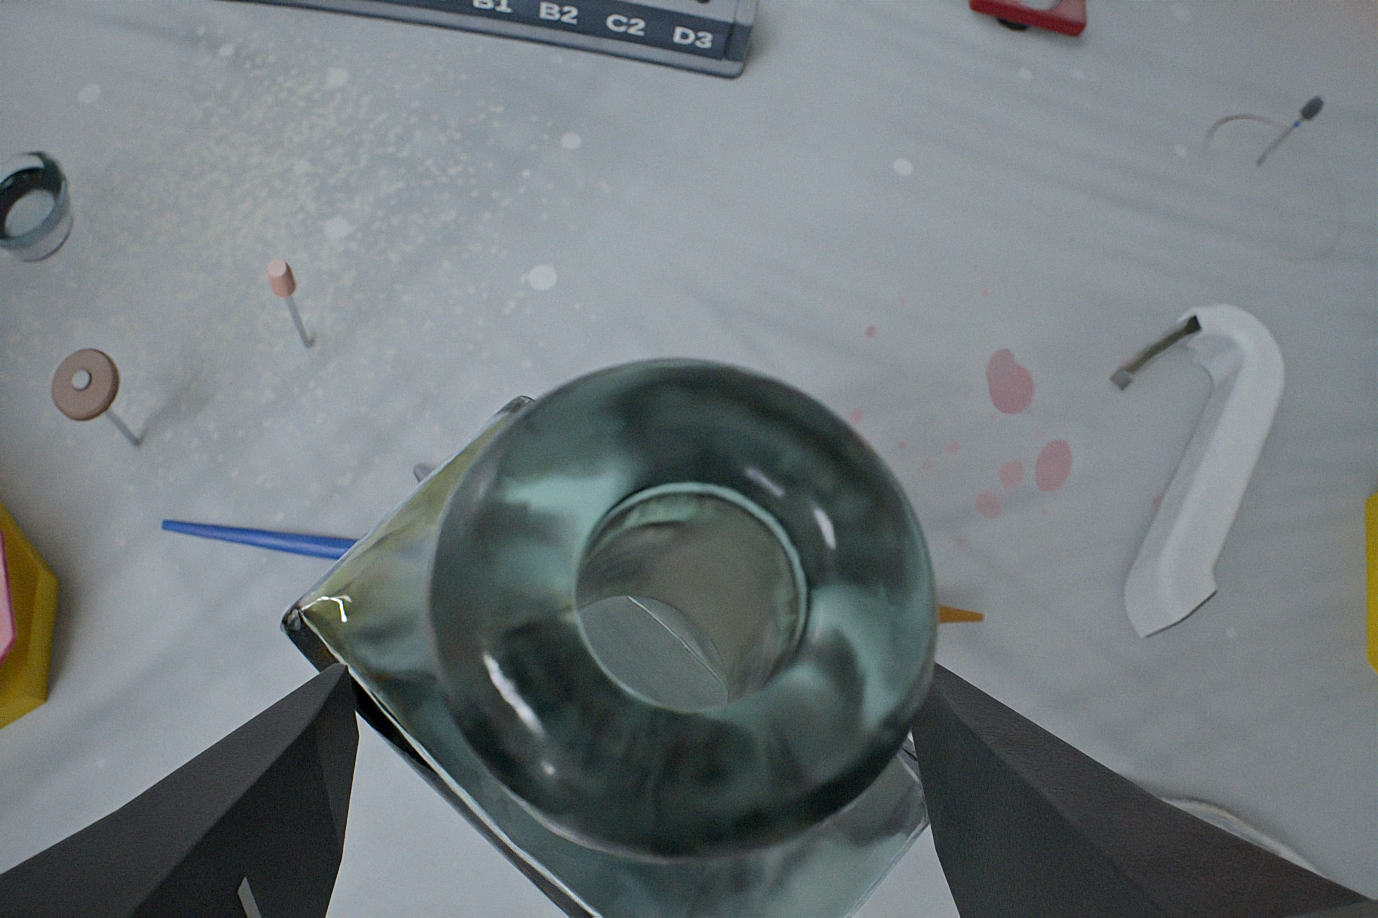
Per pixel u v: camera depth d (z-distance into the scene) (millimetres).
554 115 337
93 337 279
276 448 283
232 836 83
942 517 321
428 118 326
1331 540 351
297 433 286
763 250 337
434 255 312
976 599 315
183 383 282
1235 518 345
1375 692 336
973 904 108
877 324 337
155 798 82
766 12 370
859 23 377
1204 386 359
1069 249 364
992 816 104
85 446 269
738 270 333
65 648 251
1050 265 360
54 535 259
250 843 86
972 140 370
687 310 324
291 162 311
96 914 65
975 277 351
